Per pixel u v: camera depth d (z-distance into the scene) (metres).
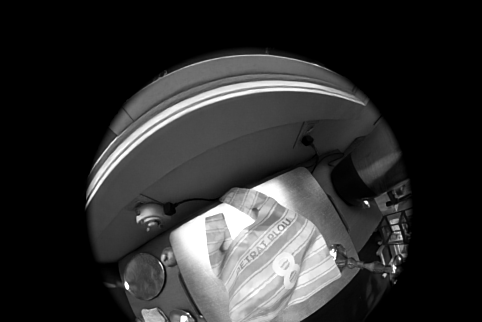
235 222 0.249
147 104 0.073
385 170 0.133
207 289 0.205
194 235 0.243
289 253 0.183
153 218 0.185
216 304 0.194
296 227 0.216
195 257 0.228
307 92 0.110
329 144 0.370
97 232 0.109
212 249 0.222
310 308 0.180
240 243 0.231
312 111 0.156
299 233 0.210
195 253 0.230
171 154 0.126
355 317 0.667
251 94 0.098
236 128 0.144
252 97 0.103
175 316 0.221
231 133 0.150
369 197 0.224
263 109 0.128
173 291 0.253
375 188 0.185
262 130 0.186
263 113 0.135
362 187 0.220
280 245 0.206
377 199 0.445
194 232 0.245
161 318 0.202
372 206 0.311
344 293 0.826
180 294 0.252
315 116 0.173
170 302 0.240
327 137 0.307
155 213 0.188
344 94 0.128
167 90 0.074
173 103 0.093
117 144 0.081
